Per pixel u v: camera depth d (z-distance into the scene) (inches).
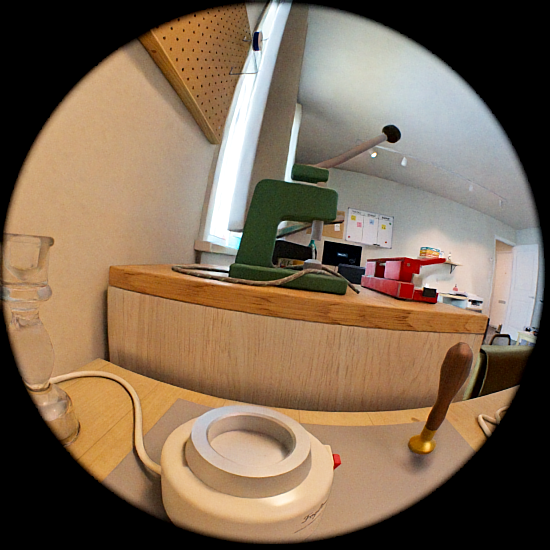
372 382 8.26
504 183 77.76
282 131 25.27
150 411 5.88
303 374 8.39
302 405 8.44
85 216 7.23
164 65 8.02
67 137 4.95
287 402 8.47
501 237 130.79
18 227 3.90
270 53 21.07
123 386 6.71
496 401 6.25
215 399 7.56
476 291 134.97
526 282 110.78
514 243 129.58
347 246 127.18
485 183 89.57
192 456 2.55
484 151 63.81
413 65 39.64
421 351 8.10
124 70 6.02
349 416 7.22
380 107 67.66
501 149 54.74
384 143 93.85
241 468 2.34
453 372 4.49
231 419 3.63
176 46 7.54
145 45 6.04
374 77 52.04
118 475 2.88
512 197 85.75
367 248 139.23
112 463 3.21
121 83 6.33
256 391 8.51
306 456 2.70
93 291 8.36
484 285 134.24
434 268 136.88
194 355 8.59
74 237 6.81
